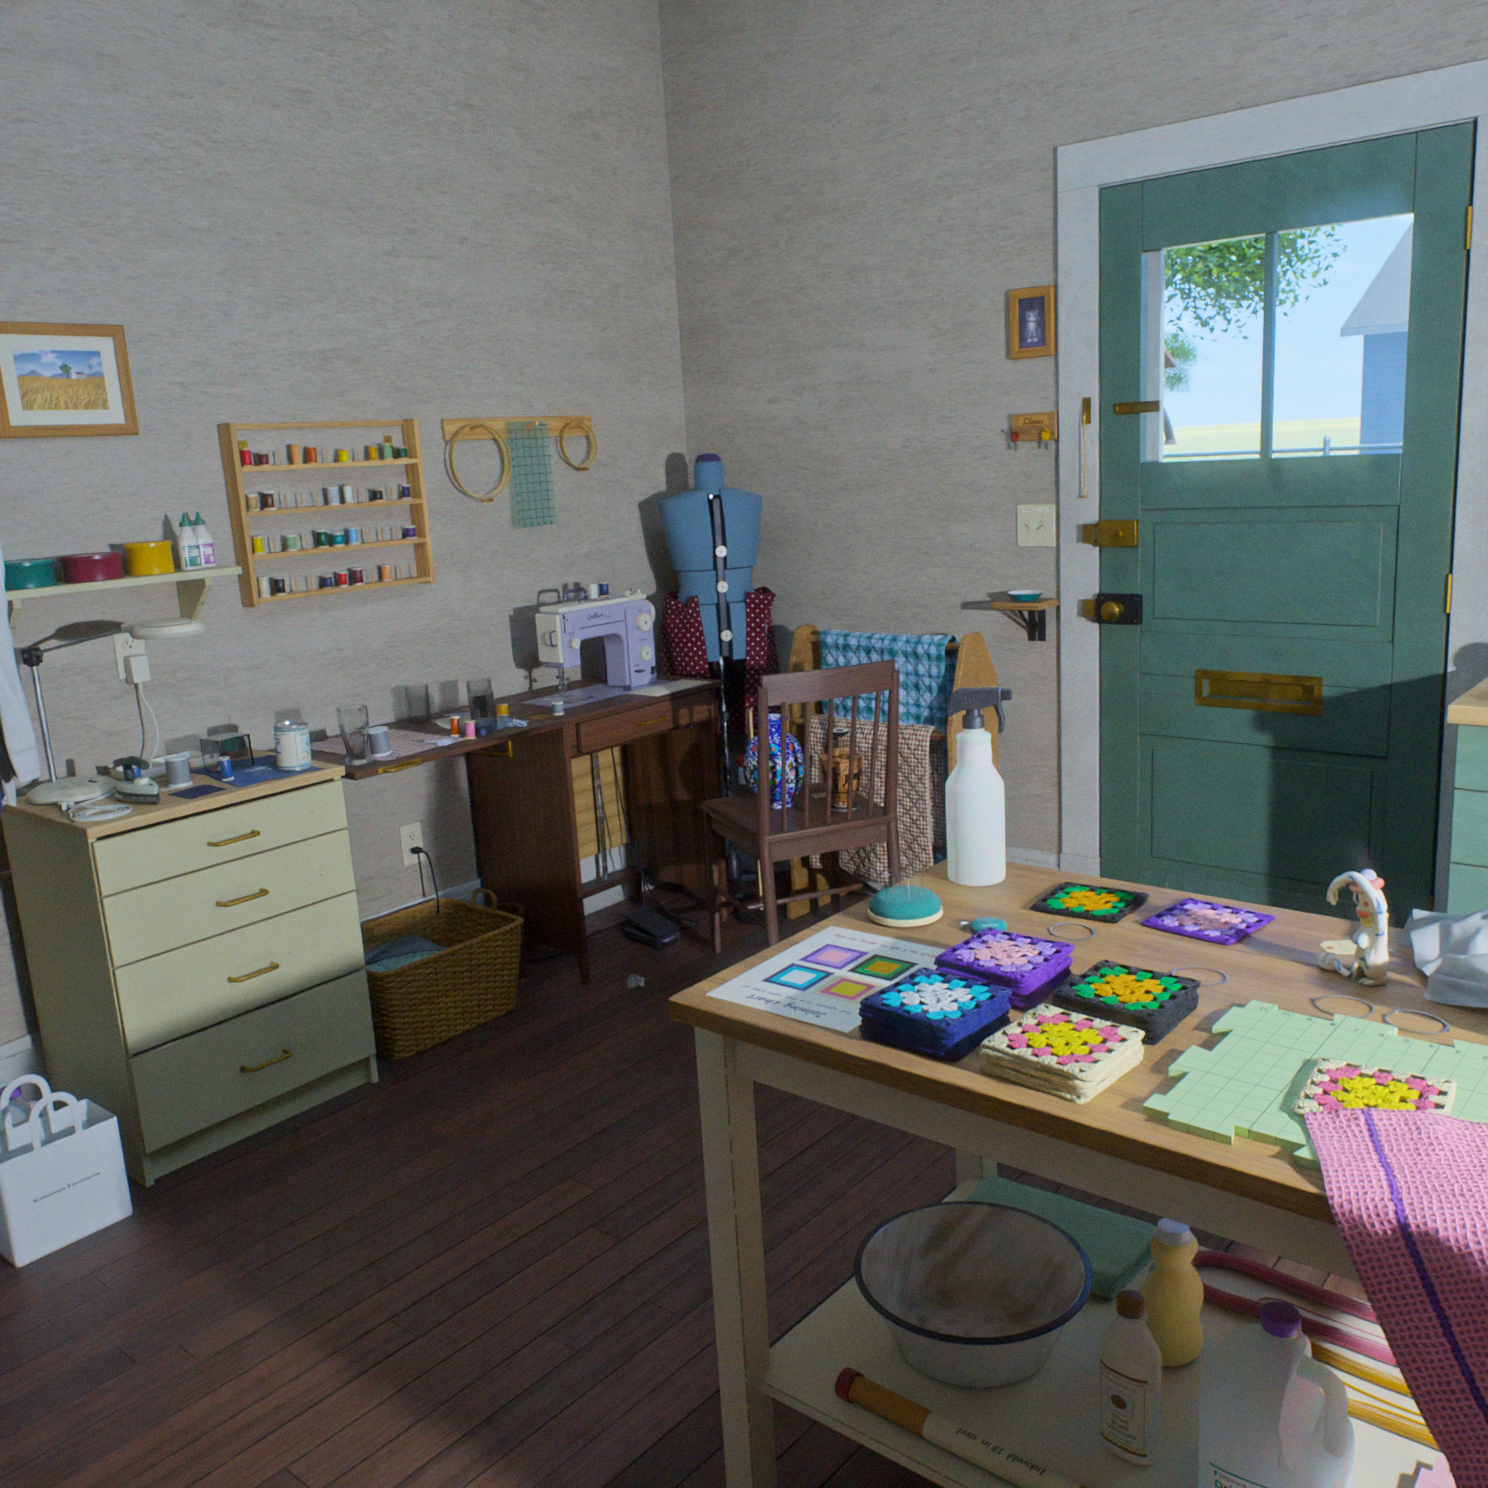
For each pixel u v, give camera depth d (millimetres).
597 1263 2420
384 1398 2099
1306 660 3279
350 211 3414
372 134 3442
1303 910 3408
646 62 4151
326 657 3482
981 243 3630
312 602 3435
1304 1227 1229
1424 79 2874
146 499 3081
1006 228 3575
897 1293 1888
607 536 4213
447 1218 2592
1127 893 1936
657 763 4195
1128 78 3292
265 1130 2982
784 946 1827
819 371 4052
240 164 3179
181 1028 2780
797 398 4124
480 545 3833
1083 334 3476
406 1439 2007
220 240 3159
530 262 3875
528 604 3991
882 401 3931
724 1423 1804
